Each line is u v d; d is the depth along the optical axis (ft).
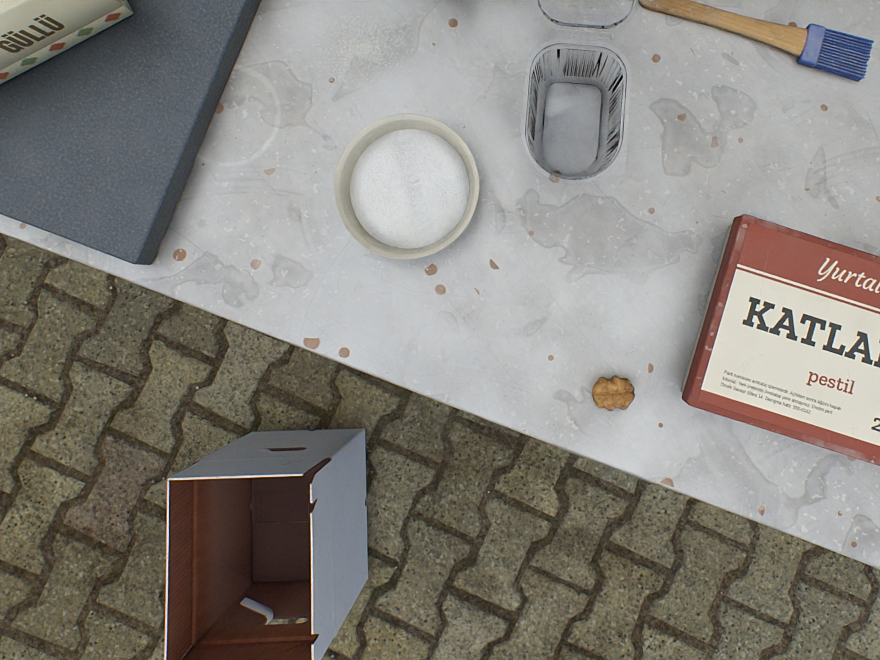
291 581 4.320
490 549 4.369
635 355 1.704
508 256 1.722
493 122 1.748
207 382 4.456
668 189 1.736
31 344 4.463
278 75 1.756
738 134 1.747
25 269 4.500
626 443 1.687
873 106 1.754
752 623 4.338
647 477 1.681
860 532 1.672
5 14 1.466
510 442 4.431
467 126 1.747
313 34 1.765
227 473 3.394
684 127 1.748
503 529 4.379
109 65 1.677
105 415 4.427
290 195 1.732
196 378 4.447
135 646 4.320
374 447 4.422
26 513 4.381
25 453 4.421
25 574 4.361
